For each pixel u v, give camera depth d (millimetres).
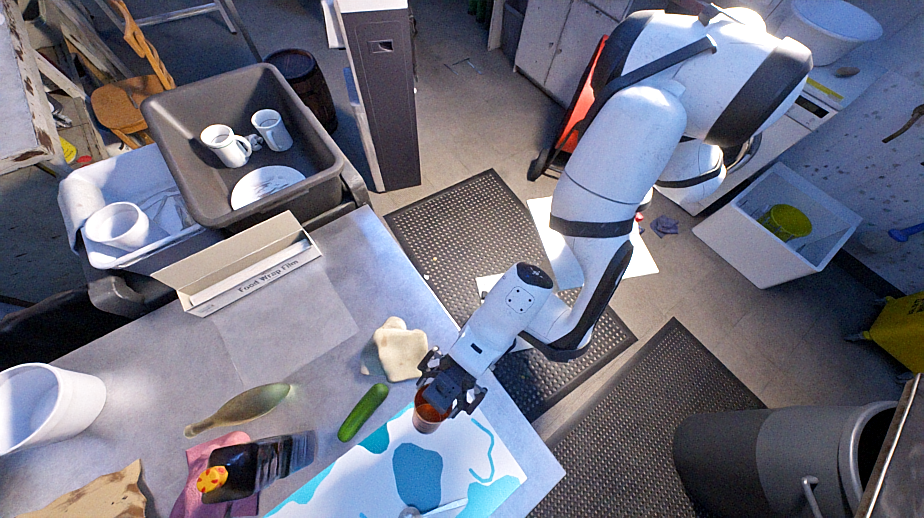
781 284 1871
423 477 643
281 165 962
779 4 1596
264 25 2664
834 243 1678
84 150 1374
